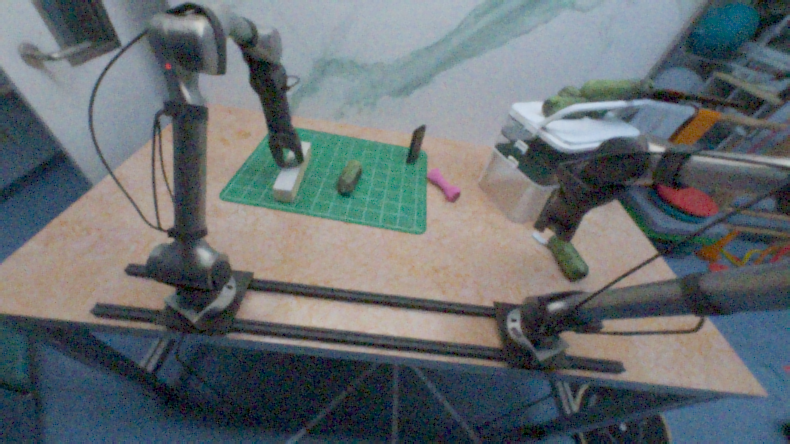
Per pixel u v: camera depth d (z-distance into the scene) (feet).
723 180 0.972
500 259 2.547
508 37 3.026
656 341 2.184
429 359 1.876
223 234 2.340
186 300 1.759
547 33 2.980
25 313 1.744
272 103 2.200
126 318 1.779
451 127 3.792
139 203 2.447
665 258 6.800
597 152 1.332
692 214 5.641
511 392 4.301
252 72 2.011
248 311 1.931
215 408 3.698
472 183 3.288
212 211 2.492
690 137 5.272
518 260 2.567
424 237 2.610
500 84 3.368
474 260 2.500
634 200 6.201
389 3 2.876
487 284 2.342
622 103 2.361
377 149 3.505
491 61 3.199
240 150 3.143
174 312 1.779
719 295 0.991
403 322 2.022
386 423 3.829
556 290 2.392
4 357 3.238
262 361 4.147
